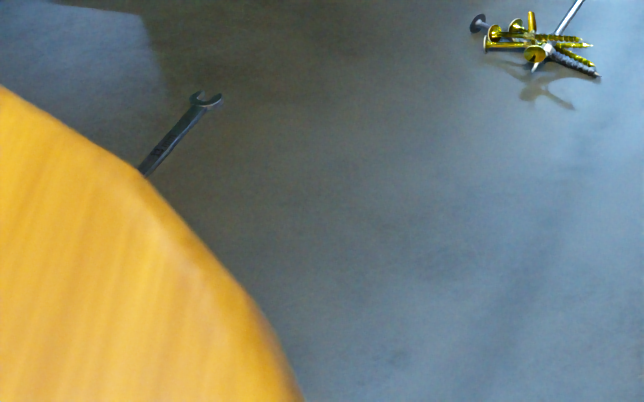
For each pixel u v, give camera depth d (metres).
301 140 1.022
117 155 1.013
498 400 0.782
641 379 0.793
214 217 0.942
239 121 1.048
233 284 0.165
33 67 1.130
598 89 1.072
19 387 0.146
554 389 0.788
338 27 1.173
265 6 1.211
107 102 1.078
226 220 0.939
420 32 1.161
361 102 1.066
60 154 0.185
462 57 1.122
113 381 0.147
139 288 0.160
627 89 1.071
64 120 1.057
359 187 0.968
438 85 1.085
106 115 1.061
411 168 0.986
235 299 0.162
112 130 1.042
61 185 0.179
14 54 1.150
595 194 0.952
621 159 0.988
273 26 1.178
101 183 0.179
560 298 0.857
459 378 0.798
